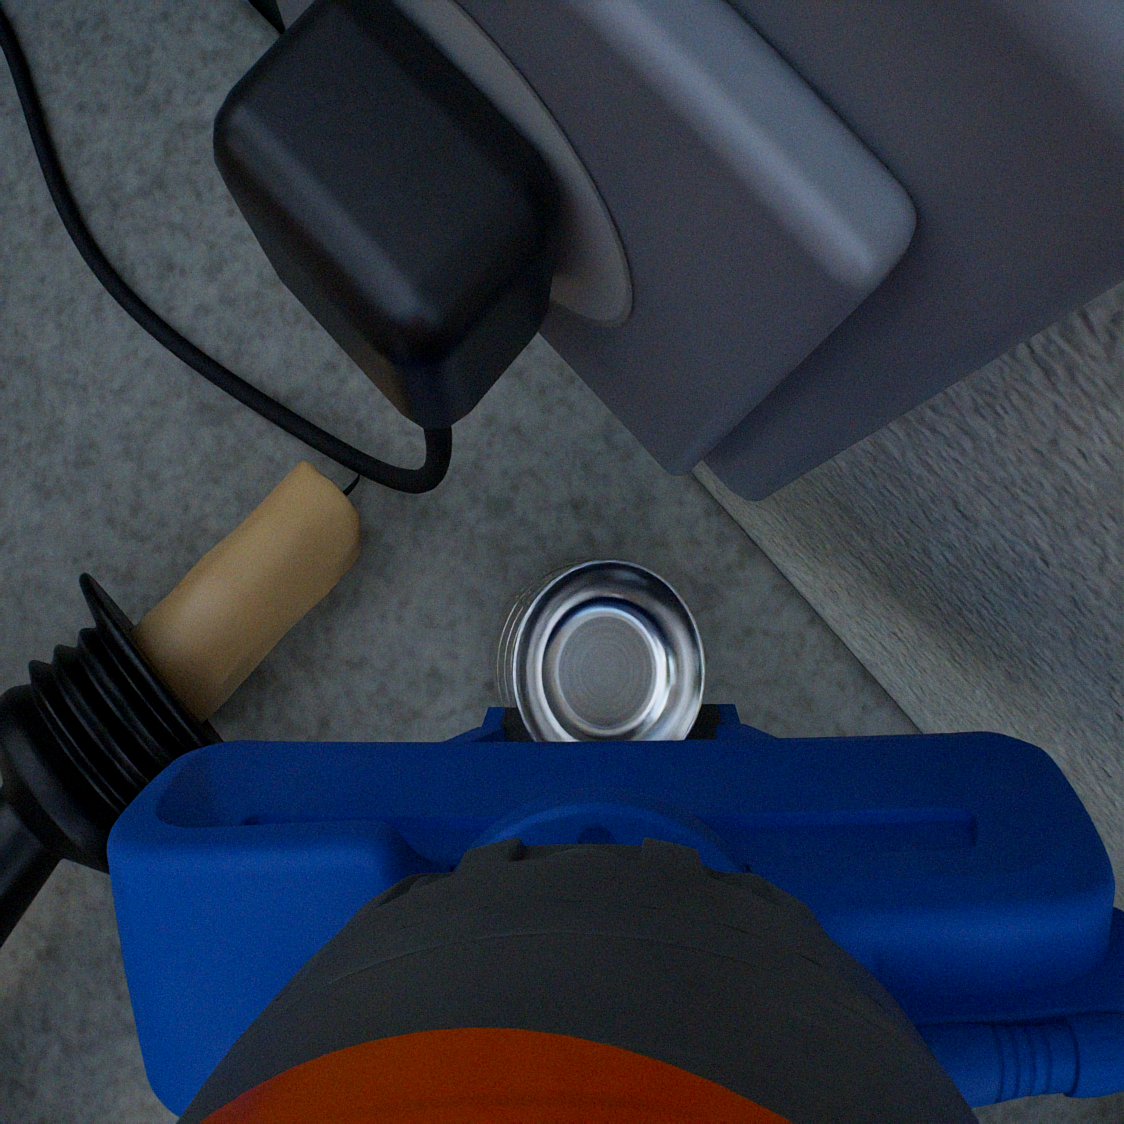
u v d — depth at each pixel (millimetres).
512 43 86
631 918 94
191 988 168
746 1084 70
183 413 327
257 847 164
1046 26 52
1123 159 54
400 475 289
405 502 329
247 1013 168
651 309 107
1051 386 146
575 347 141
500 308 99
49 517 322
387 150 92
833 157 71
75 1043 311
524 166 94
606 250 104
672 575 333
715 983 85
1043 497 170
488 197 93
